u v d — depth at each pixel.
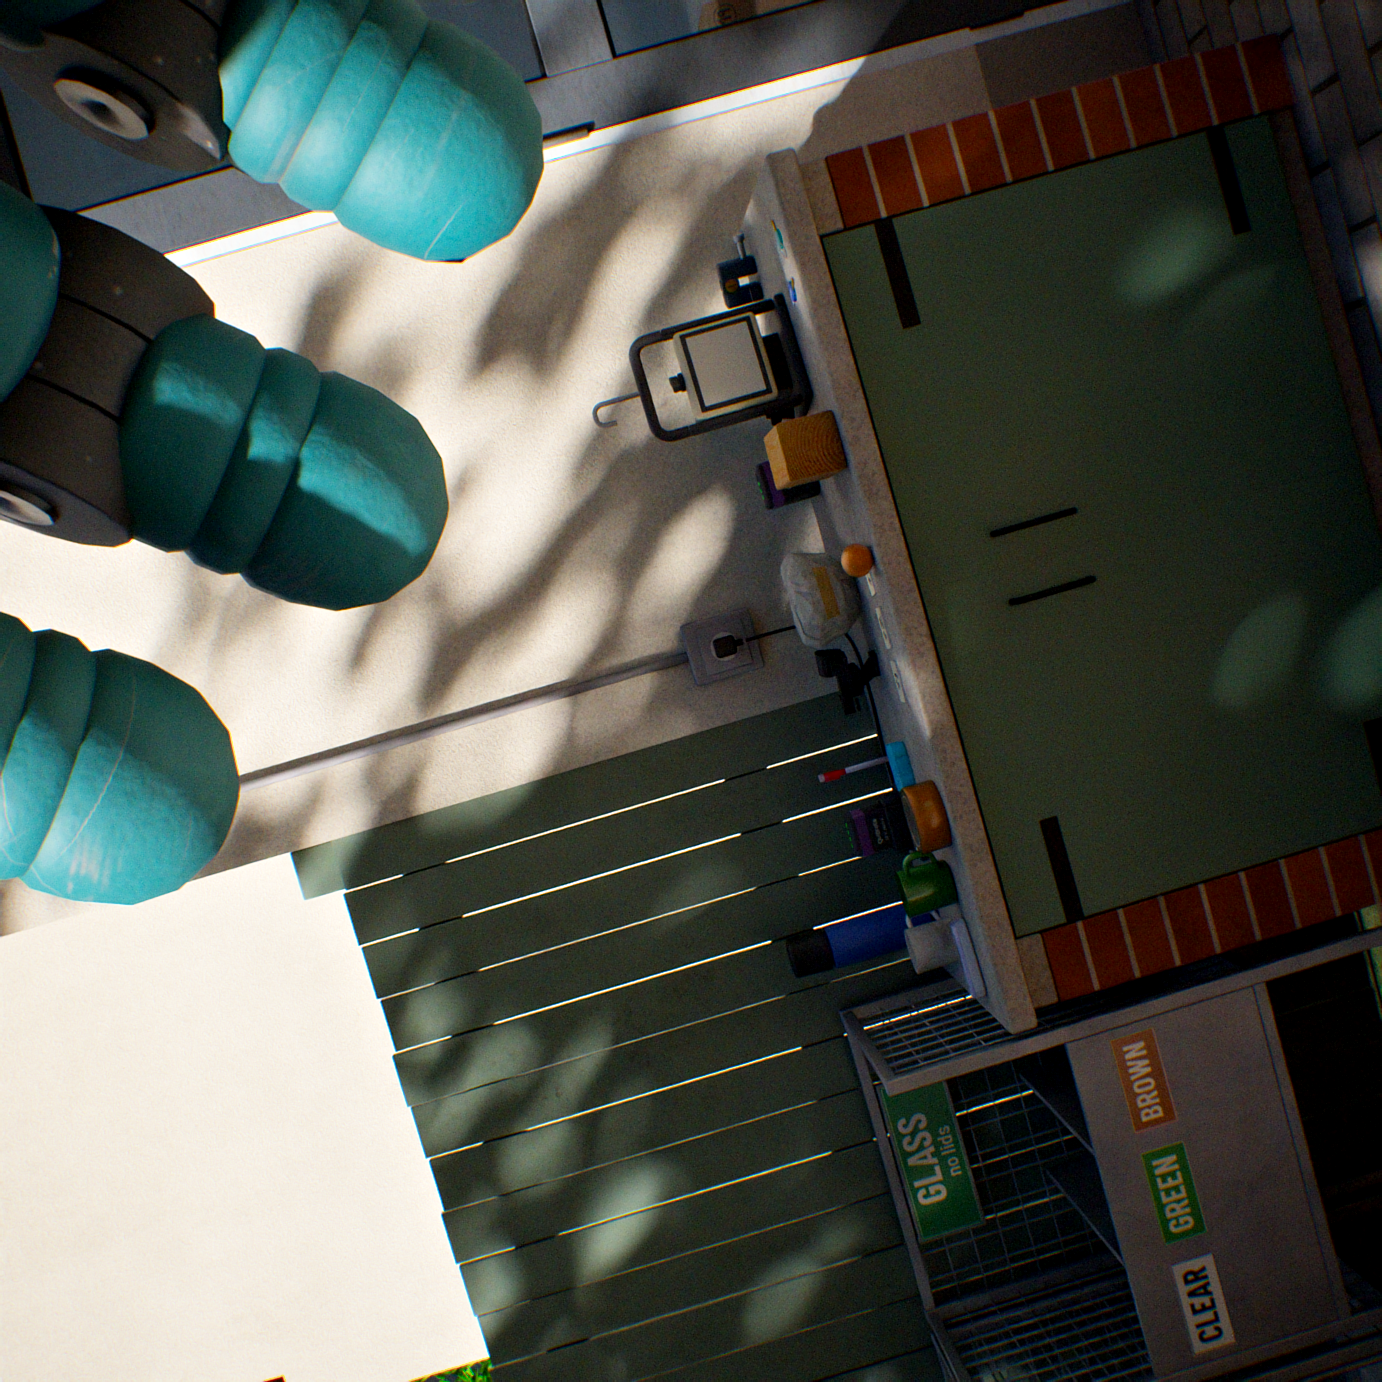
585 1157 3.450
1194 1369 2.935
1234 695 2.897
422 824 3.404
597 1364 3.471
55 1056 5.441
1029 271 2.847
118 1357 5.496
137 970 5.441
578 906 3.426
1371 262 2.768
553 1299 3.465
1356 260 2.818
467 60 0.108
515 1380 3.465
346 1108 5.493
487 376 3.362
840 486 2.996
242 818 3.379
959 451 2.856
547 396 3.369
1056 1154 3.500
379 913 3.412
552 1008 3.433
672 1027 3.446
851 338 2.839
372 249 3.340
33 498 0.107
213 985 5.455
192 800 0.102
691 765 3.423
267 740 3.375
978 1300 3.460
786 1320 3.485
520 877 3.422
